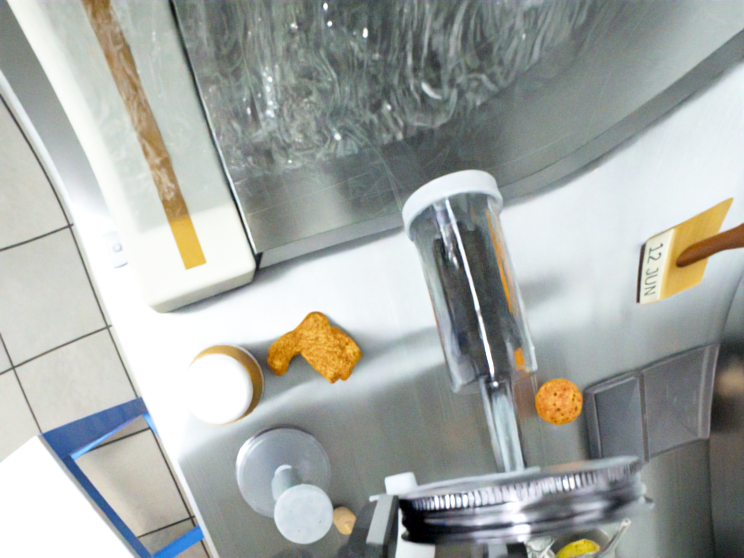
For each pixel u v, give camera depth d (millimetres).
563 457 453
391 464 426
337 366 368
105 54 262
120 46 262
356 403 405
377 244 371
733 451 465
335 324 384
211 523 415
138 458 1271
